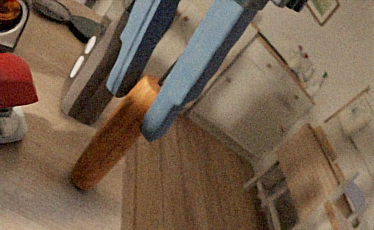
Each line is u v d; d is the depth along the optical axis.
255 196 2.277
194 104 2.275
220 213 1.783
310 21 2.079
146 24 0.146
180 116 2.263
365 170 1.491
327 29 2.093
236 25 0.112
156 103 0.159
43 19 0.352
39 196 0.198
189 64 0.134
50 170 0.219
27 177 0.201
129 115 0.180
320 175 1.563
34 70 0.278
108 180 0.251
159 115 0.160
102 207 0.228
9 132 0.203
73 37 0.369
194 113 2.311
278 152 1.996
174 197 1.594
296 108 2.206
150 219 1.377
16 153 0.207
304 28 2.133
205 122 2.362
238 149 2.536
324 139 1.701
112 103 0.328
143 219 1.349
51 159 0.226
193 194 1.726
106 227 0.218
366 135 1.568
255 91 2.141
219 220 1.728
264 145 2.504
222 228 1.696
